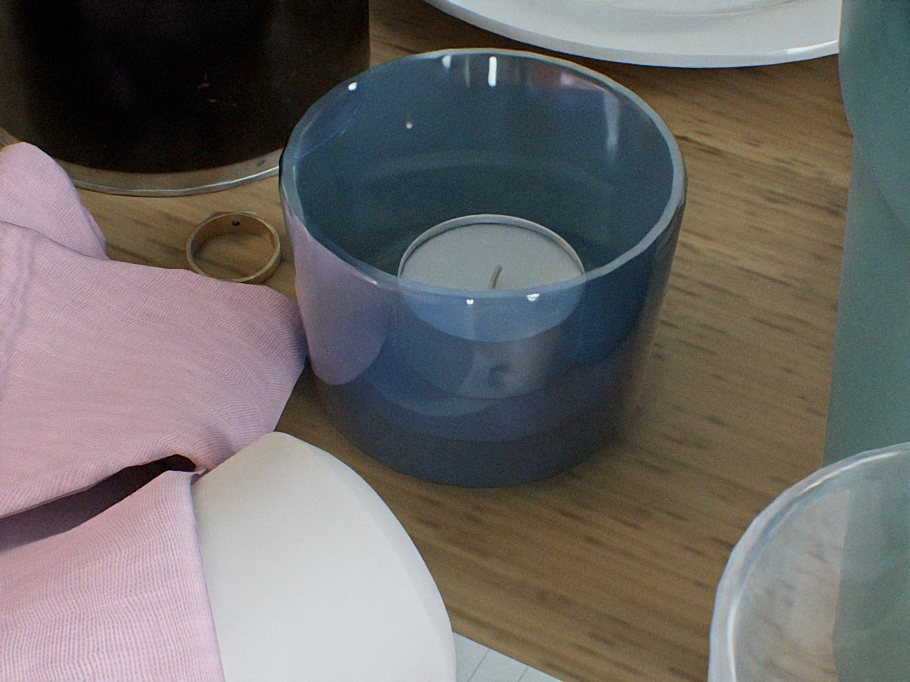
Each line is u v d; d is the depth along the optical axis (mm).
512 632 322
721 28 437
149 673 250
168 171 406
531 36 430
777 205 412
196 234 395
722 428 360
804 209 411
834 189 417
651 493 347
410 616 267
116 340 338
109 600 256
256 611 261
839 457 278
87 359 332
